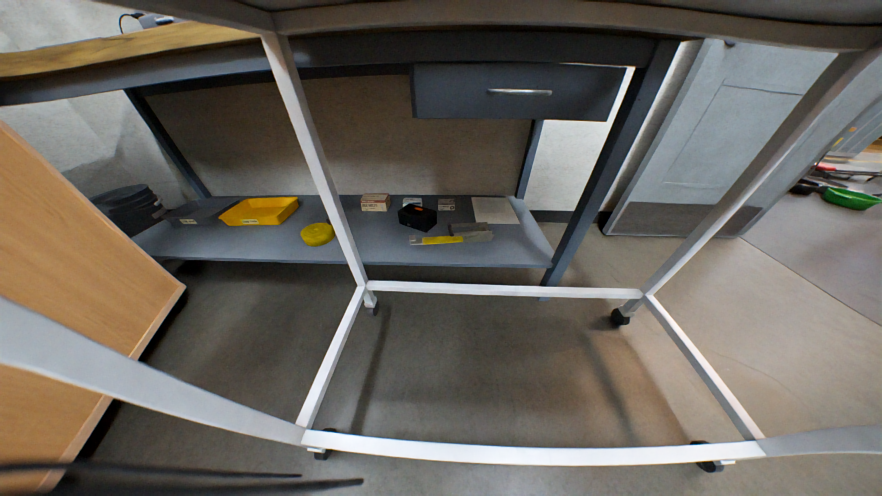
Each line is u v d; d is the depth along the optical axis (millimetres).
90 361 145
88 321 528
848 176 2273
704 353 699
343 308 892
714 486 435
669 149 928
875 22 239
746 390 593
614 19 278
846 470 429
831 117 768
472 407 608
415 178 1252
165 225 1052
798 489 412
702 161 951
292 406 607
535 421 576
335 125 1072
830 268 1009
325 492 463
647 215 1168
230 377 666
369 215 1092
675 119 845
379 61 409
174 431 539
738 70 709
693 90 770
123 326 614
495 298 926
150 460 484
